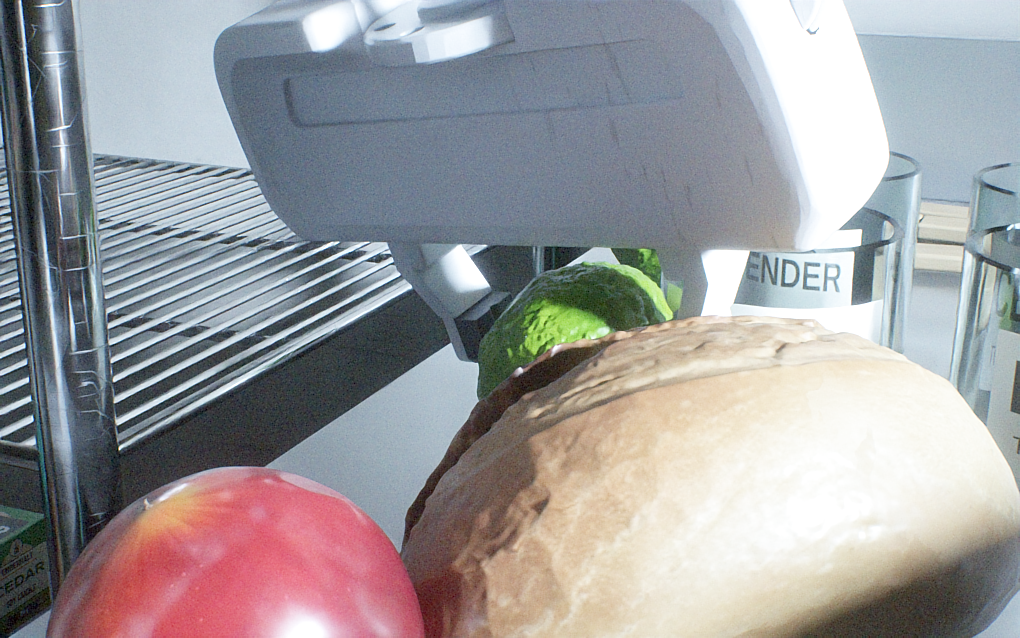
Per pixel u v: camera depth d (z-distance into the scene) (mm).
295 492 245
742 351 280
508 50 340
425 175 384
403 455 432
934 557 272
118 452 434
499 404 303
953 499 275
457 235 389
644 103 323
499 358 384
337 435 448
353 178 406
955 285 614
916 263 621
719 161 315
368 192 404
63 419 414
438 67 363
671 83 316
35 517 886
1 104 390
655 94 321
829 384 272
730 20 295
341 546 241
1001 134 752
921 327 557
